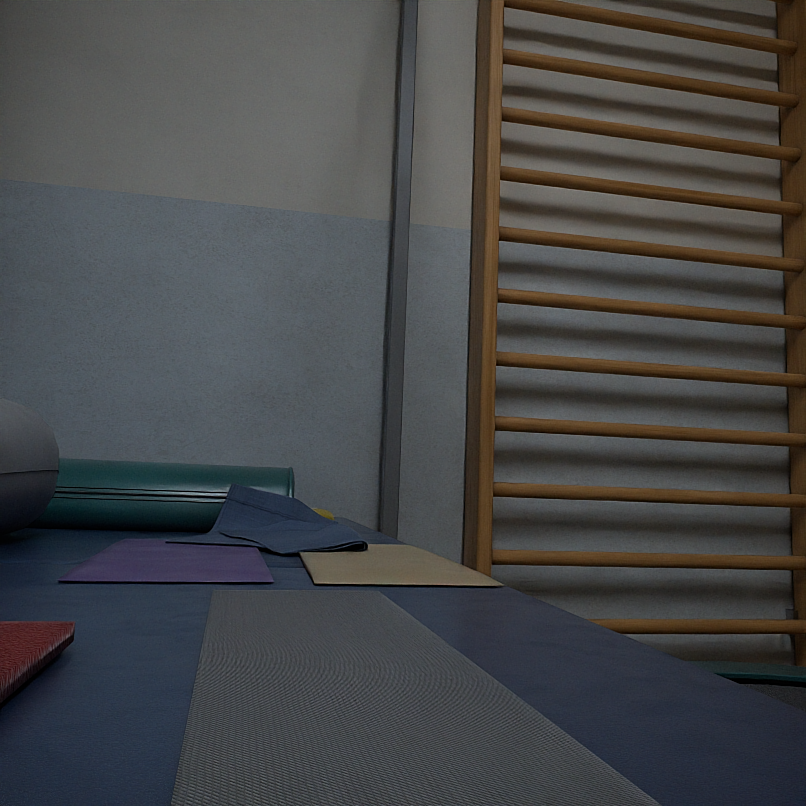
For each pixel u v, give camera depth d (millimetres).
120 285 1604
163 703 213
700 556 1706
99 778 158
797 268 1851
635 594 1755
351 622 344
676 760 183
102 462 942
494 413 1610
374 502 1658
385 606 394
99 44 1657
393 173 1760
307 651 281
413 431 1695
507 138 1831
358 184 1739
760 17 2026
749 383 1793
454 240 1771
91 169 1621
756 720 218
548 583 1715
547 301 1702
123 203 1626
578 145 1868
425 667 263
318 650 283
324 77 1754
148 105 1663
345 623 341
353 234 1722
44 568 507
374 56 1786
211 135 1683
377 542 862
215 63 1705
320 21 1769
